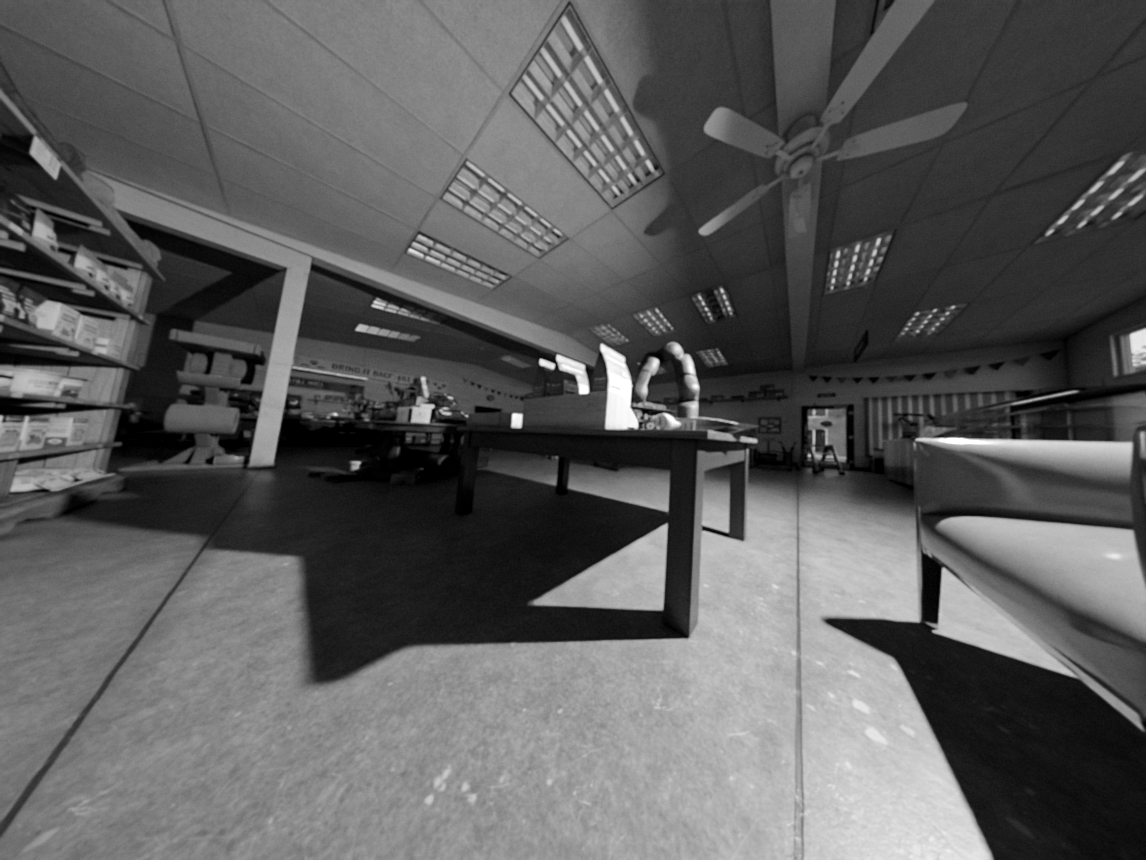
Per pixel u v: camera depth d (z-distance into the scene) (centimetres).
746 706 47.6
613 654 57.7
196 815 31.5
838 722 45.5
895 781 37.7
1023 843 32.2
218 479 214.8
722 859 29.9
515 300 450.2
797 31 123.7
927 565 72.9
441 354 801.1
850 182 233.3
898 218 277.3
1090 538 43.0
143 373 471.8
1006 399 478.2
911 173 225.6
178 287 388.5
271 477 232.2
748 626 68.5
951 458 69.7
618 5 131.0
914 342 510.2
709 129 145.6
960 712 48.2
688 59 151.2
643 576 91.3
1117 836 33.1
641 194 241.8
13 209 95.6
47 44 140.8
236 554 94.2
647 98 169.3
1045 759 41.3
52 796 32.6
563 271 364.9
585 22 136.2
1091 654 30.3
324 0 127.8
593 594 79.5
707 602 78.1
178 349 498.3
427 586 79.9
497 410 1551.4
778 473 455.6
